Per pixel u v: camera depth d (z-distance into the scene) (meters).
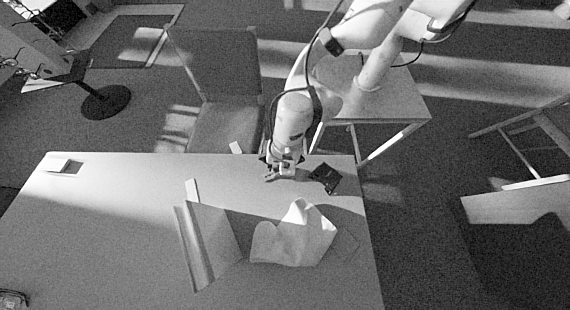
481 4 2.495
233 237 0.480
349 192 0.550
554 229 0.747
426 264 1.064
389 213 1.204
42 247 0.493
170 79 1.877
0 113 1.695
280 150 0.408
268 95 1.742
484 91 1.715
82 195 0.561
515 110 1.599
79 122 1.625
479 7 2.457
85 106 1.683
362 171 1.350
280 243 0.455
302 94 0.321
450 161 1.376
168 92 1.787
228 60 0.807
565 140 0.987
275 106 1.673
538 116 1.080
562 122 0.982
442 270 1.048
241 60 0.802
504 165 1.353
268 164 0.510
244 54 0.778
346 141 1.478
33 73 1.130
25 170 1.406
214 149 0.924
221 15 2.482
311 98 0.313
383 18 0.249
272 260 0.407
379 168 1.359
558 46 2.021
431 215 1.193
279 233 0.486
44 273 0.464
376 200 1.247
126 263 0.471
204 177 0.582
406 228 1.158
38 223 0.523
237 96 1.743
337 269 0.456
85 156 0.627
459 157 1.391
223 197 0.549
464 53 1.992
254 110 1.050
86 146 1.501
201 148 0.931
